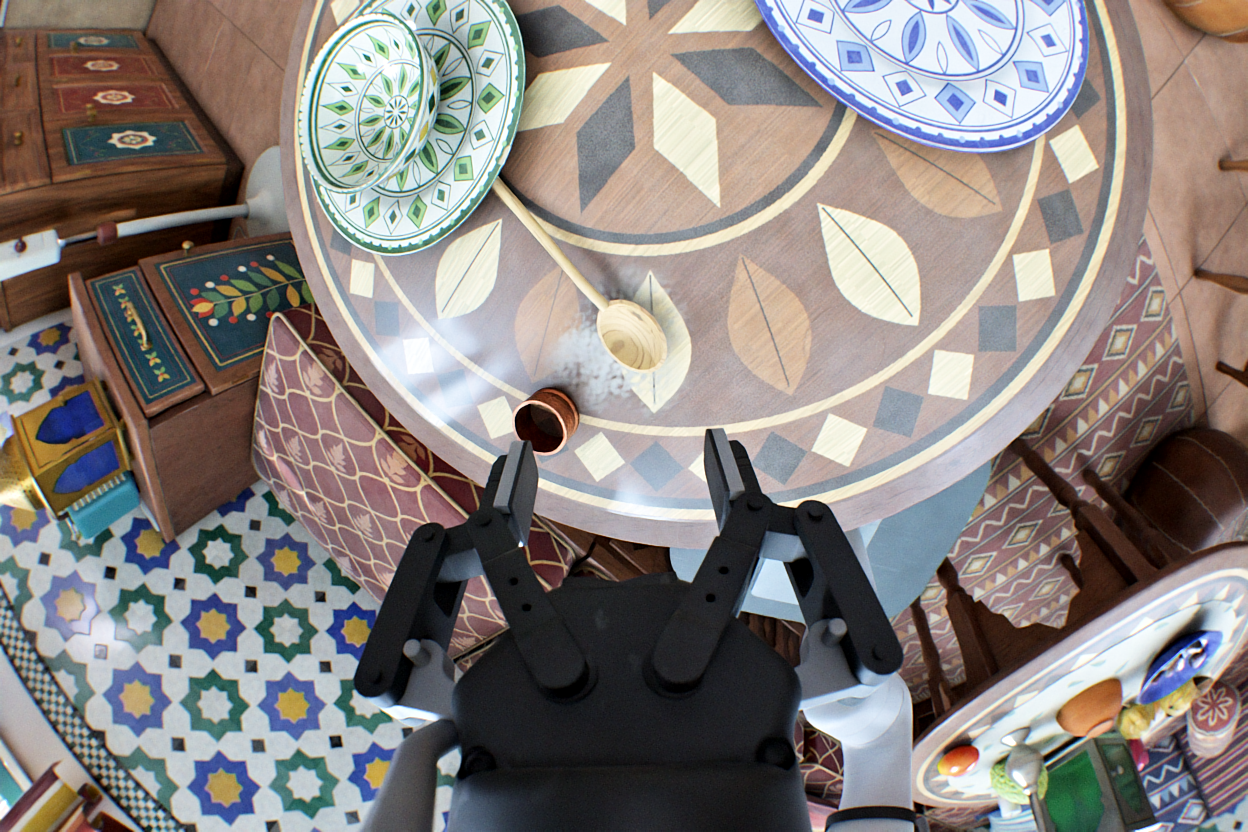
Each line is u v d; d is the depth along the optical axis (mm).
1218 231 346
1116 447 639
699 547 365
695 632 86
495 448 376
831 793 764
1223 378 449
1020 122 155
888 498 300
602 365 316
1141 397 575
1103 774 266
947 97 168
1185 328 473
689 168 244
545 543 686
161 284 529
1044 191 179
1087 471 677
